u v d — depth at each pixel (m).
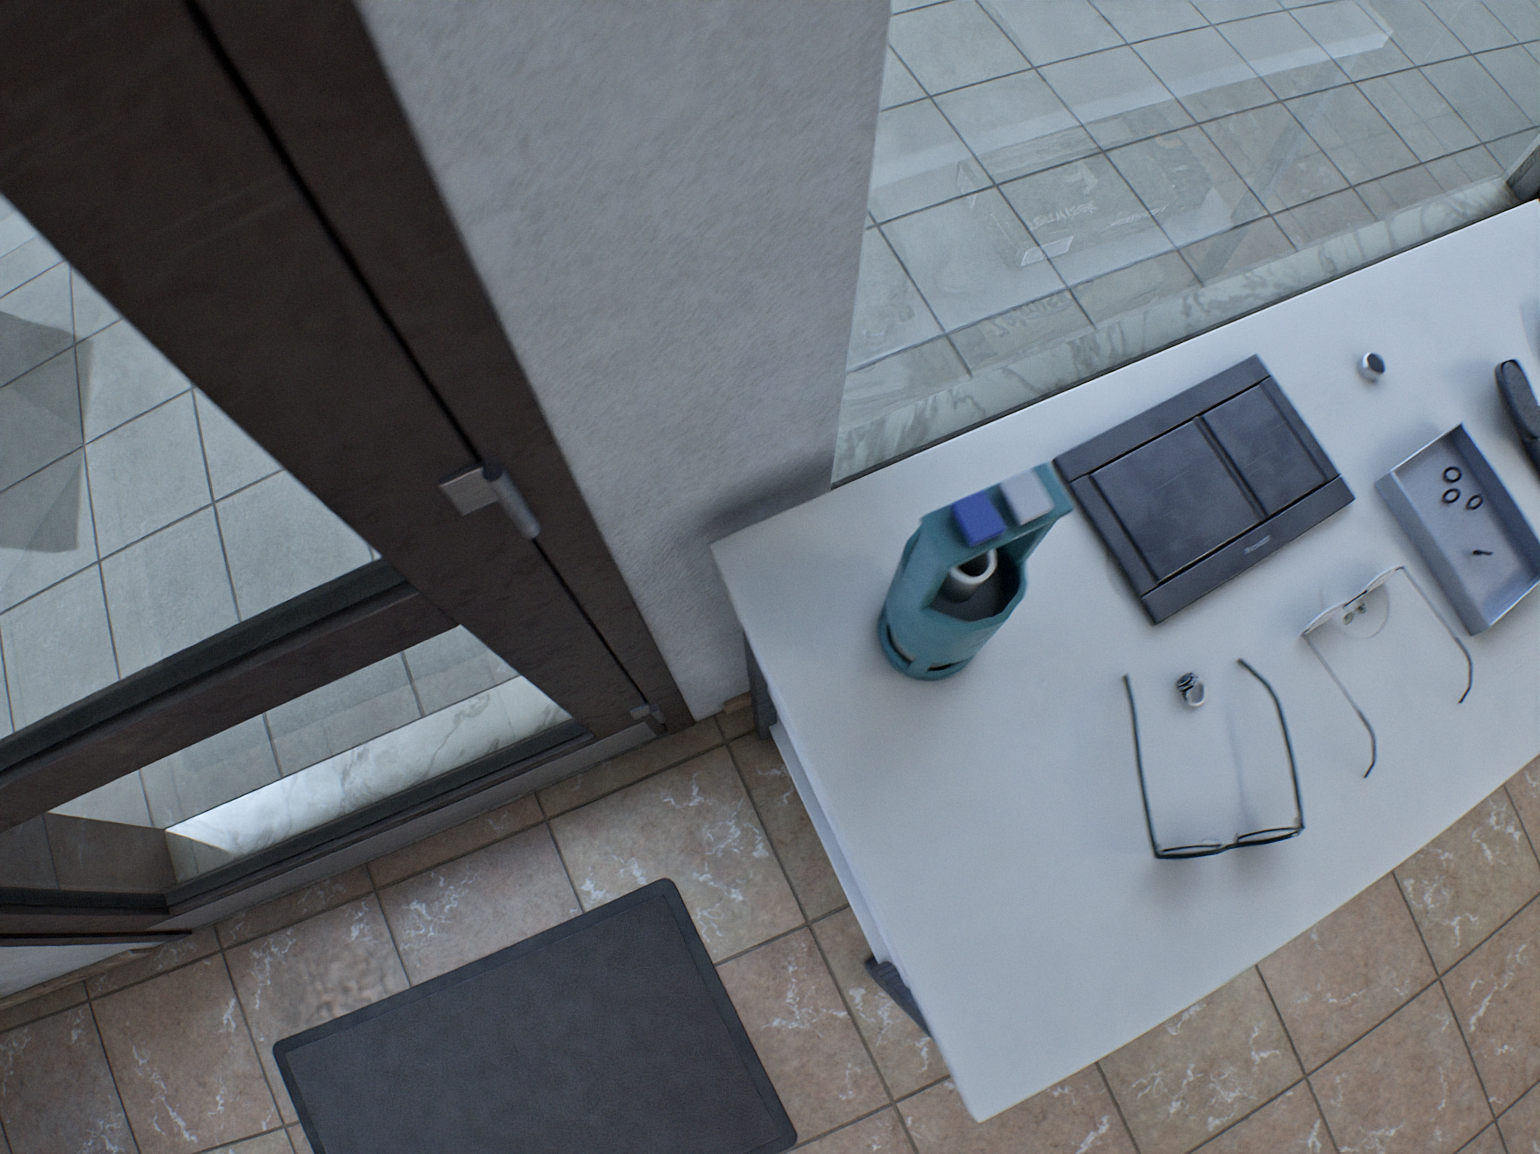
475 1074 1.439
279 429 0.451
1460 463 0.786
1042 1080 0.639
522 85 0.331
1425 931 1.470
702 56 0.355
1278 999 1.449
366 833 1.374
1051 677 0.736
